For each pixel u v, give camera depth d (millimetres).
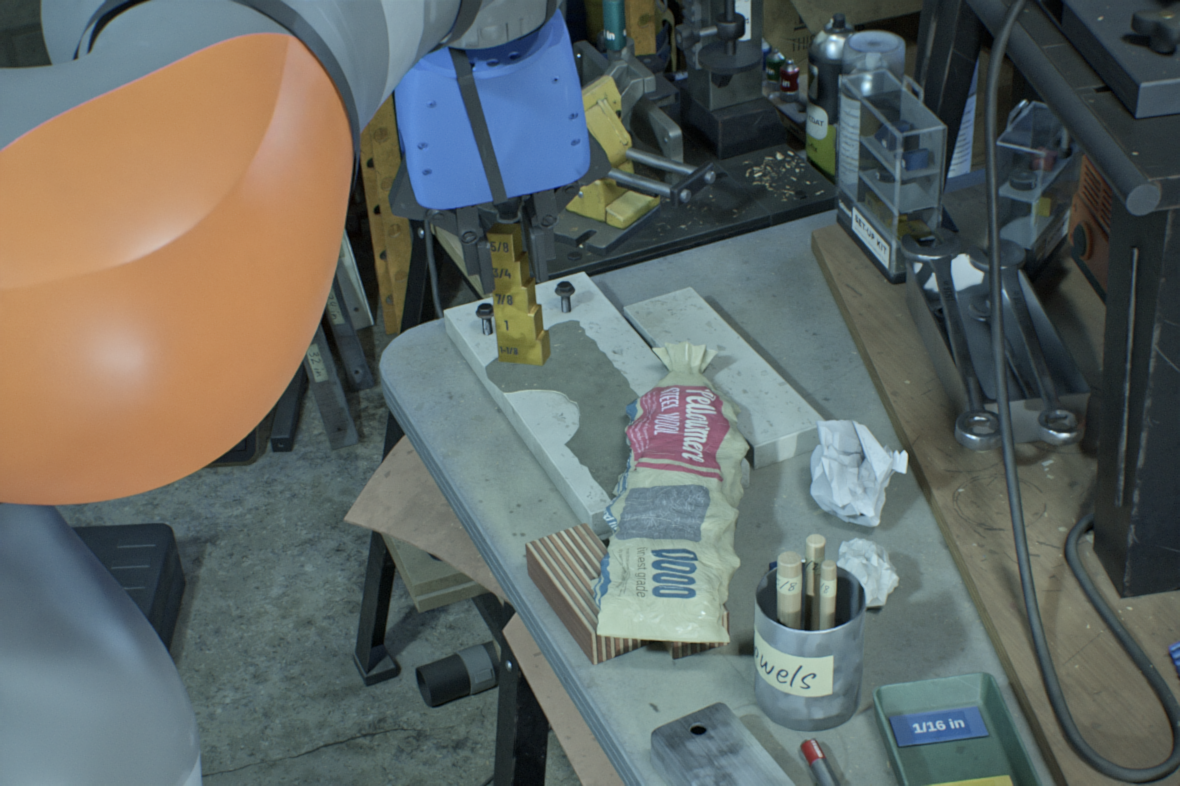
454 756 2545
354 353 3272
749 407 1546
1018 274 1605
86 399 545
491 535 1470
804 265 1764
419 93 979
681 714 1303
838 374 1620
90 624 652
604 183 1917
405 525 1652
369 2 699
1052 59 1250
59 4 683
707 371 1591
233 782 2528
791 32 3434
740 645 1356
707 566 1346
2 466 562
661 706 1311
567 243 1928
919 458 1489
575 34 3701
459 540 1609
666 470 1431
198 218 551
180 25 609
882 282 1698
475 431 1581
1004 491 1450
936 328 1558
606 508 1404
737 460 1458
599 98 1922
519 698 2113
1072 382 1511
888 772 1251
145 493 3048
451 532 1620
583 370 1600
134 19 619
